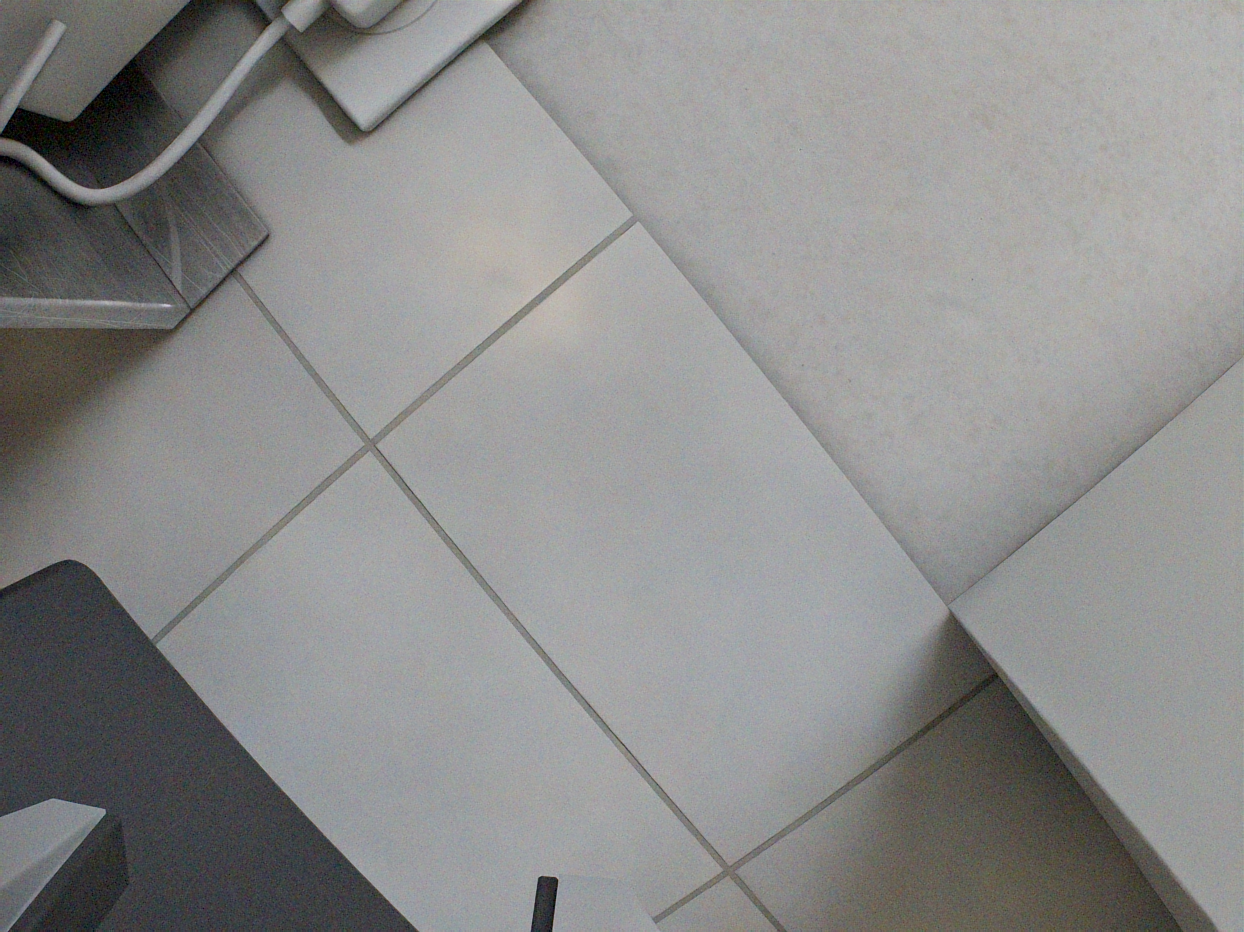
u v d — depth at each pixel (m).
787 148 0.348
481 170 0.350
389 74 0.340
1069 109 0.338
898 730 0.361
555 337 0.355
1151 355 0.346
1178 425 0.336
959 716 0.359
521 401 0.358
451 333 0.358
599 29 0.349
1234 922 0.140
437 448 0.363
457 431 0.361
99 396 0.372
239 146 0.356
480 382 0.359
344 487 0.367
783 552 0.357
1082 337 0.347
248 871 0.274
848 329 0.354
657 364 0.353
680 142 0.351
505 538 0.365
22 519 0.381
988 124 0.341
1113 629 0.255
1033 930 0.366
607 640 0.366
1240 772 0.170
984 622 0.323
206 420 0.369
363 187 0.354
